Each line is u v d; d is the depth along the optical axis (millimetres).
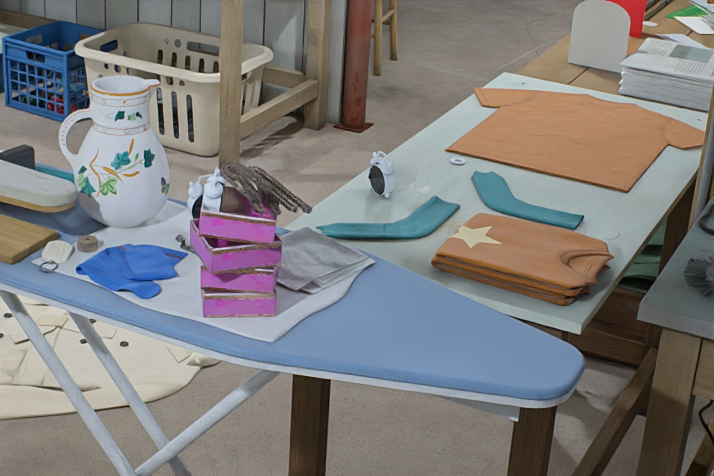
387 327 1863
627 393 3091
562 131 2922
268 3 5161
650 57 3301
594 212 2532
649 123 3006
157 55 5203
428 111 5430
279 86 5274
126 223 2077
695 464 2836
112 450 2158
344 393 3410
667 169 2762
